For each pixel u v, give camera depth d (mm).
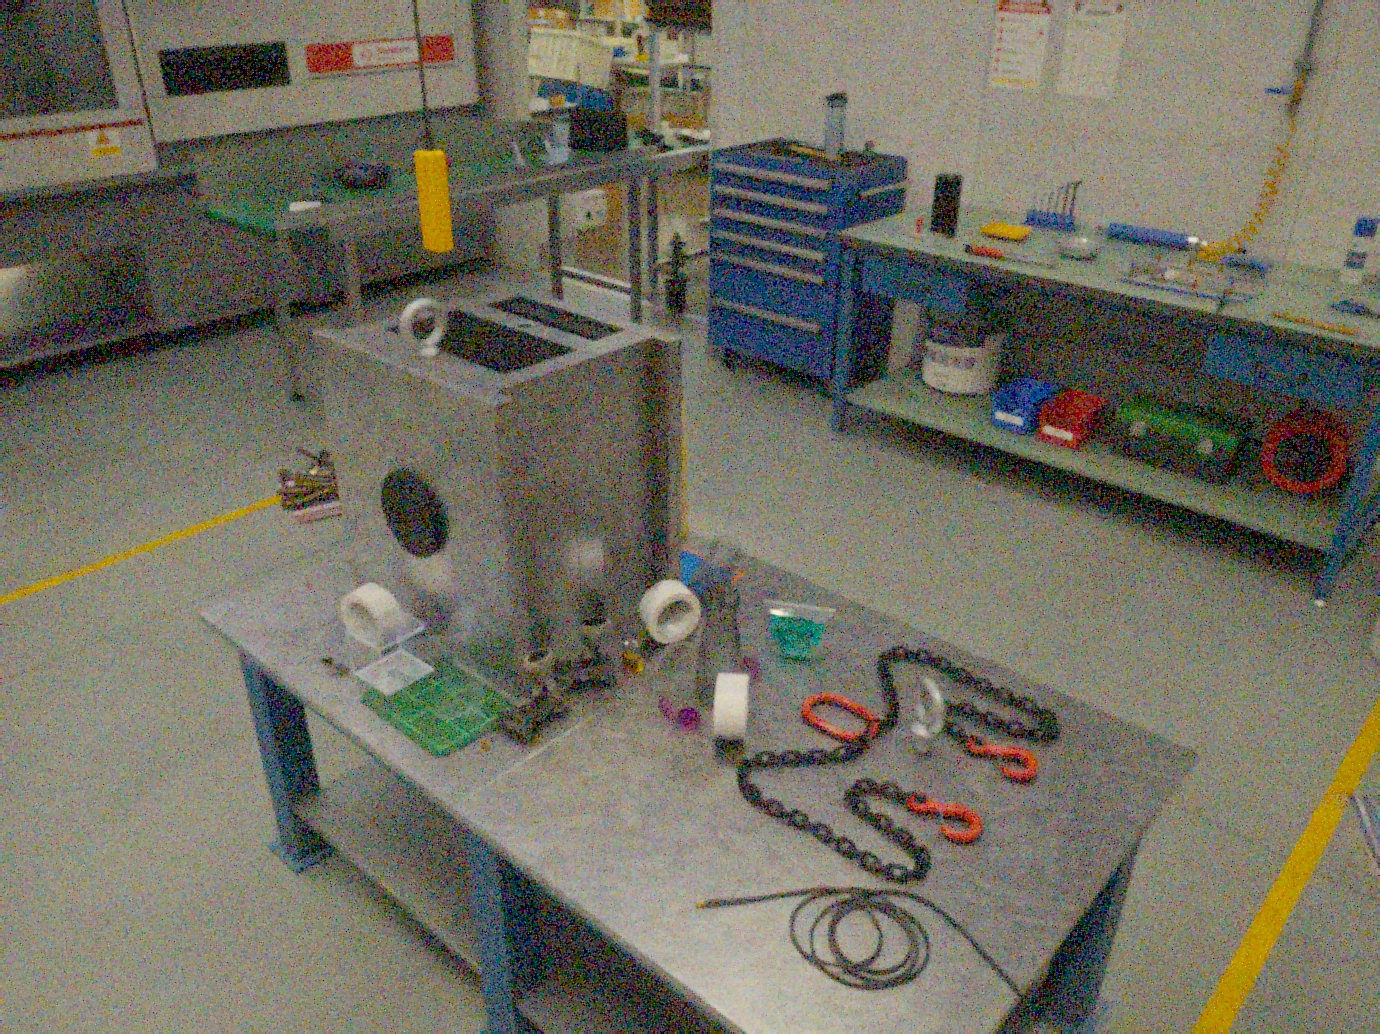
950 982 1412
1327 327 3114
